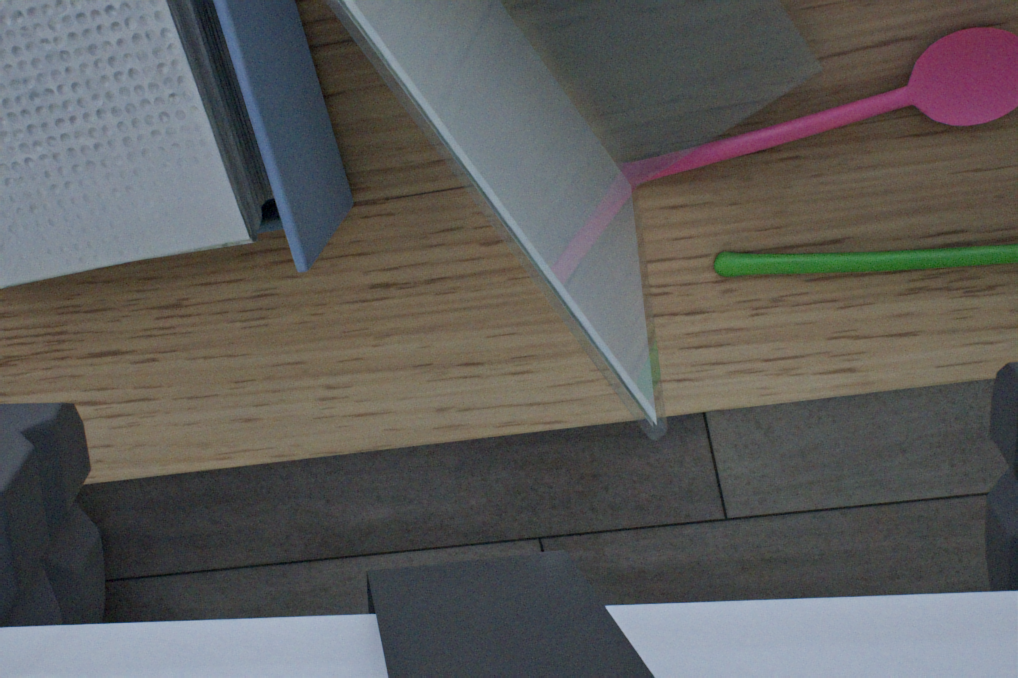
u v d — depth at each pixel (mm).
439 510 1490
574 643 56
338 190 392
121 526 1565
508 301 410
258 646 62
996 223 379
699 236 393
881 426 1372
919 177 377
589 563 1486
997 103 362
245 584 1568
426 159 398
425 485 1481
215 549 1557
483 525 1489
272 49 365
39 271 376
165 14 344
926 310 391
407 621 60
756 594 1467
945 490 1387
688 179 388
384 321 419
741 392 410
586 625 57
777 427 1390
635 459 1429
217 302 426
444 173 398
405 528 1506
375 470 1484
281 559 1547
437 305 415
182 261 423
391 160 400
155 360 437
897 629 61
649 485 1438
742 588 1467
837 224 386
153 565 1579
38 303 436
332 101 396
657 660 59
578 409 420
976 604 63
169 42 347
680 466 1424
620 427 1418
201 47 355
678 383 412
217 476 1519
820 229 387
